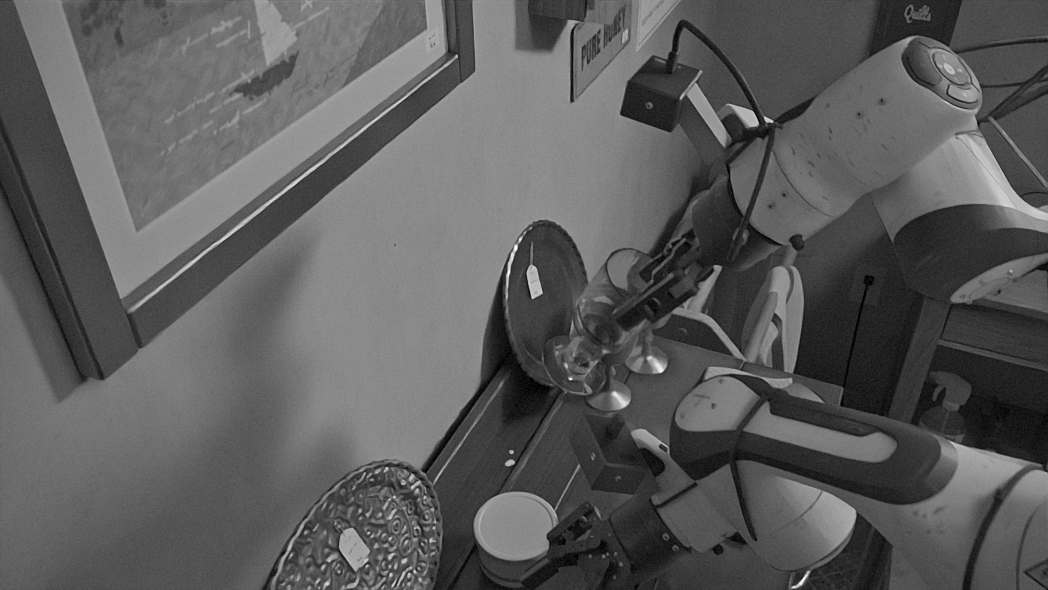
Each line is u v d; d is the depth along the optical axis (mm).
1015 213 683
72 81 529
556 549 929
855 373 2436
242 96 665
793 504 734
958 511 565
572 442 821
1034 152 1922
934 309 1727
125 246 597
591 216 1548
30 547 597
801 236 742
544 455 1238
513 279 1249
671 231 2160
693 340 1554
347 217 850
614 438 803
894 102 649
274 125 706
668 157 1951
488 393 1227
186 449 718
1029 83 722
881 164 675
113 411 636
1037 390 2238
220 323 719
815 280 2324
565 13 1086
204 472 746
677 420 757
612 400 1306
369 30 793
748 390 734
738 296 2304
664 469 856
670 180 2021
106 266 569
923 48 656
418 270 1009
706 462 724
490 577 1077
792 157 707
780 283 1783
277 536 875
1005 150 1945
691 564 1097
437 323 1088
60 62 519
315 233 808
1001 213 680
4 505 569
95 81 544
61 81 522
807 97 2060
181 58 602
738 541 1122
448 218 1046
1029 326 1670
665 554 856
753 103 709
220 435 754
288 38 696
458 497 1183
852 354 2405
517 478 1207
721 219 762
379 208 899
